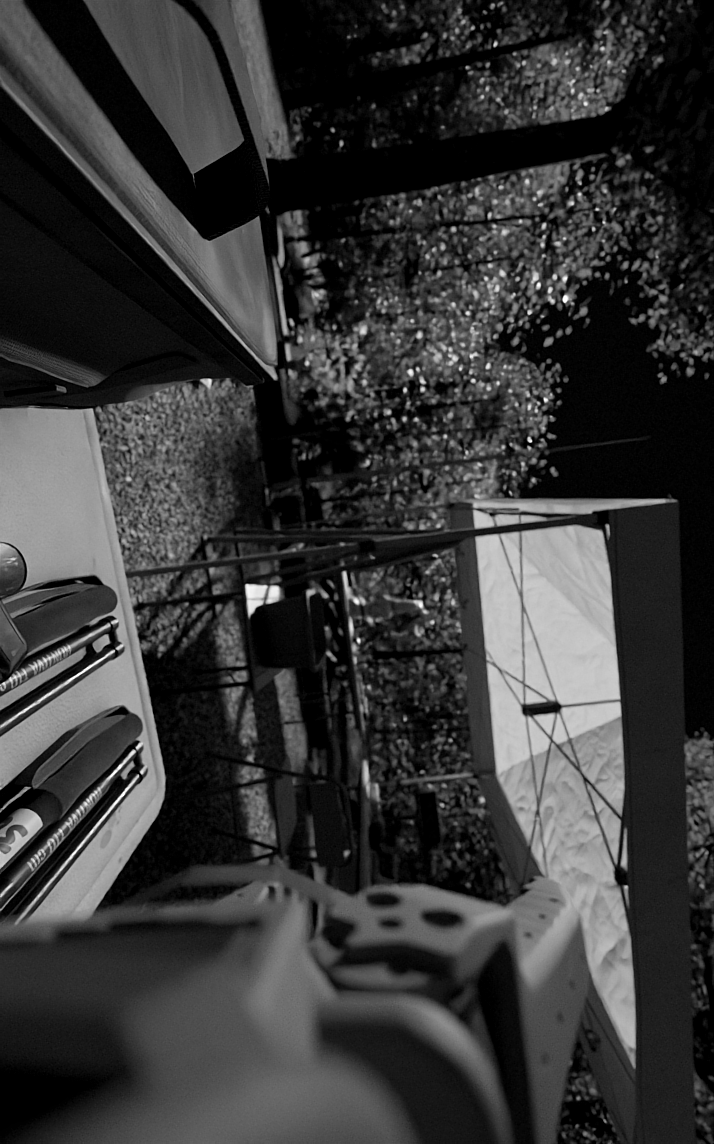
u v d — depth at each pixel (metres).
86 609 0.387
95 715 0.423
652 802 1.735
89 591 0.410
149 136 0.141
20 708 0.319
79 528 0.438
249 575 3.710
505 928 0.064
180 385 2.717
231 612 3.141
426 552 2.651
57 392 0.217
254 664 1.874
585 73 15.234
